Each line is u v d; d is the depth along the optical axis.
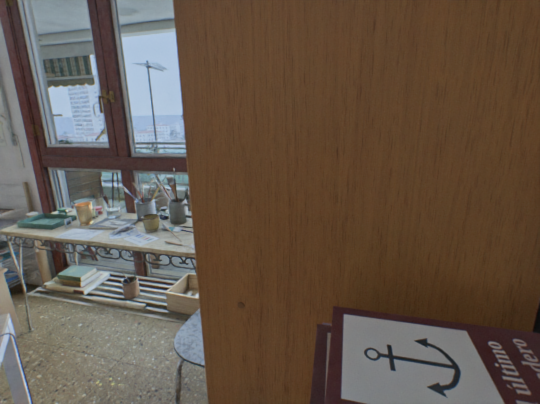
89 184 2.686
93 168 1.996
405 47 0.317
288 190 0.392
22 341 1.813
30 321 1.888
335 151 0.363
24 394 1.042
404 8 0.309
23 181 2.205
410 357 0.248
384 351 0.254
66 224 1.728
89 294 2.274
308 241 0.402
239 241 0.431
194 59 0.383
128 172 1.928
